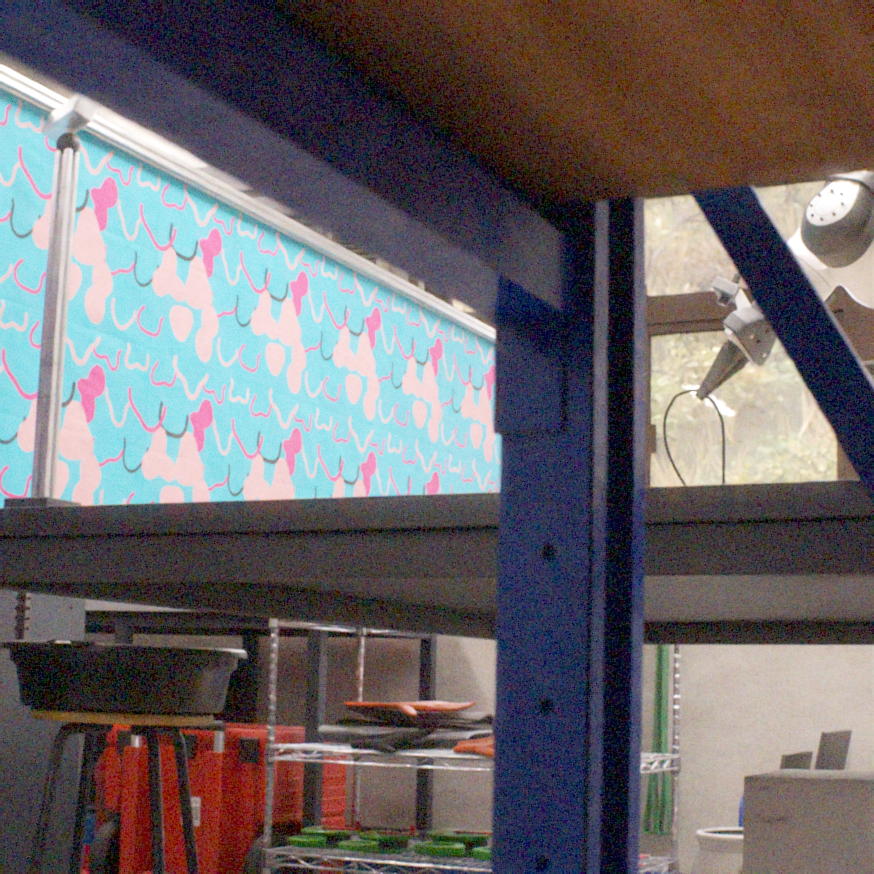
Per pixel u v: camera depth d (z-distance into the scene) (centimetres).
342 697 496.3
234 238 234.0
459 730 386.9
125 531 153.6
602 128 67.2
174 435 218.0
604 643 82.4
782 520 126.3
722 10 54.8
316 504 144.5
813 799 206.3
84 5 42.5
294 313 249.4
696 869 365.4
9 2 41.6
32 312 191.1
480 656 477.4
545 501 76.4
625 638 81.9
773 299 75.7
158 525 152.0
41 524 158.5
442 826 474.6
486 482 315.9
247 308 236.7
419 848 362.2
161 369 215.8
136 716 254.6
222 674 265.7
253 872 393.0
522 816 74.6
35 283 191.8
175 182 220.4
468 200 65.9
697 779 441.9
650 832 440.6
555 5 55.0
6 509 160.9
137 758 412.7
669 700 449.1
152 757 258.0
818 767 383.5
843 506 123.1
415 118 65.7
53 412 164.6
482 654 477.2
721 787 438.5
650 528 131.0
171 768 415.6
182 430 219.8
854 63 58.9
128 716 254.2
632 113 65.3
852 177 182.7
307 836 381.9
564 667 74.7
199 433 223.7
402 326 284.3
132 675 252.6
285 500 146.0
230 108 49.5
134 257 210.9
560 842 73.5
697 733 444.0
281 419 244.5
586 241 77.5
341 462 261.5
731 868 356.9
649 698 451.8
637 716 80.2
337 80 55.8
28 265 190.7
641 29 56.7
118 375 206.8
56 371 166.0
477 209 66.7
